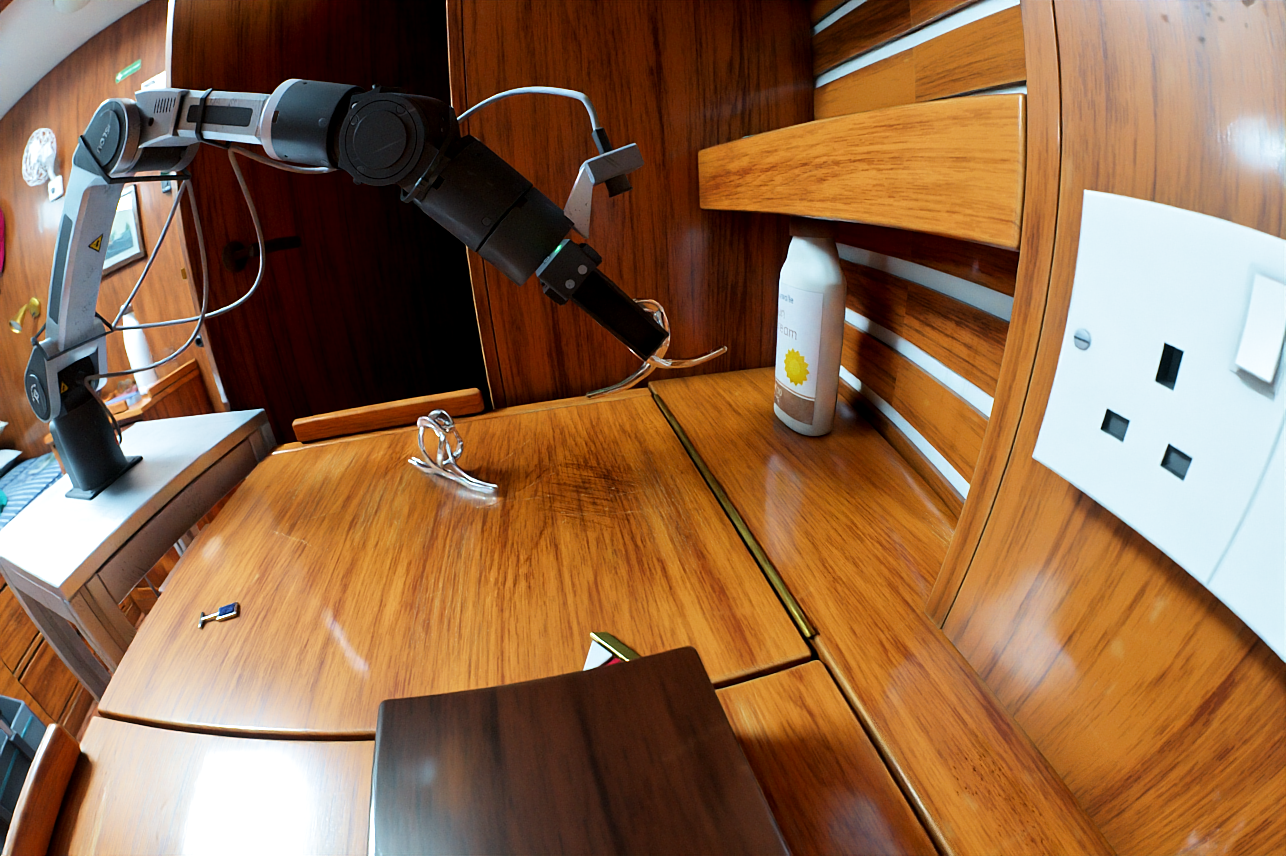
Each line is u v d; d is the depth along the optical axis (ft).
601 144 0.895
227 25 1.032
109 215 0.732
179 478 1.063
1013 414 0.532
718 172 1.336
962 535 0.651
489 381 1.668
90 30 1.359
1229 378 0.193
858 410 1.521
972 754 0.497
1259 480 0.170
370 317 2.423
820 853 0.424
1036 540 0.504
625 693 0.452
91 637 0.648
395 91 0.759
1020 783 0.433
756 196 1.139
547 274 0.784
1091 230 0.300
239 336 1.558
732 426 1.443
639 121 1.387
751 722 0.611
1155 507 0.275
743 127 1.461
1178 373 0.263
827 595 0.821
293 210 1.746
